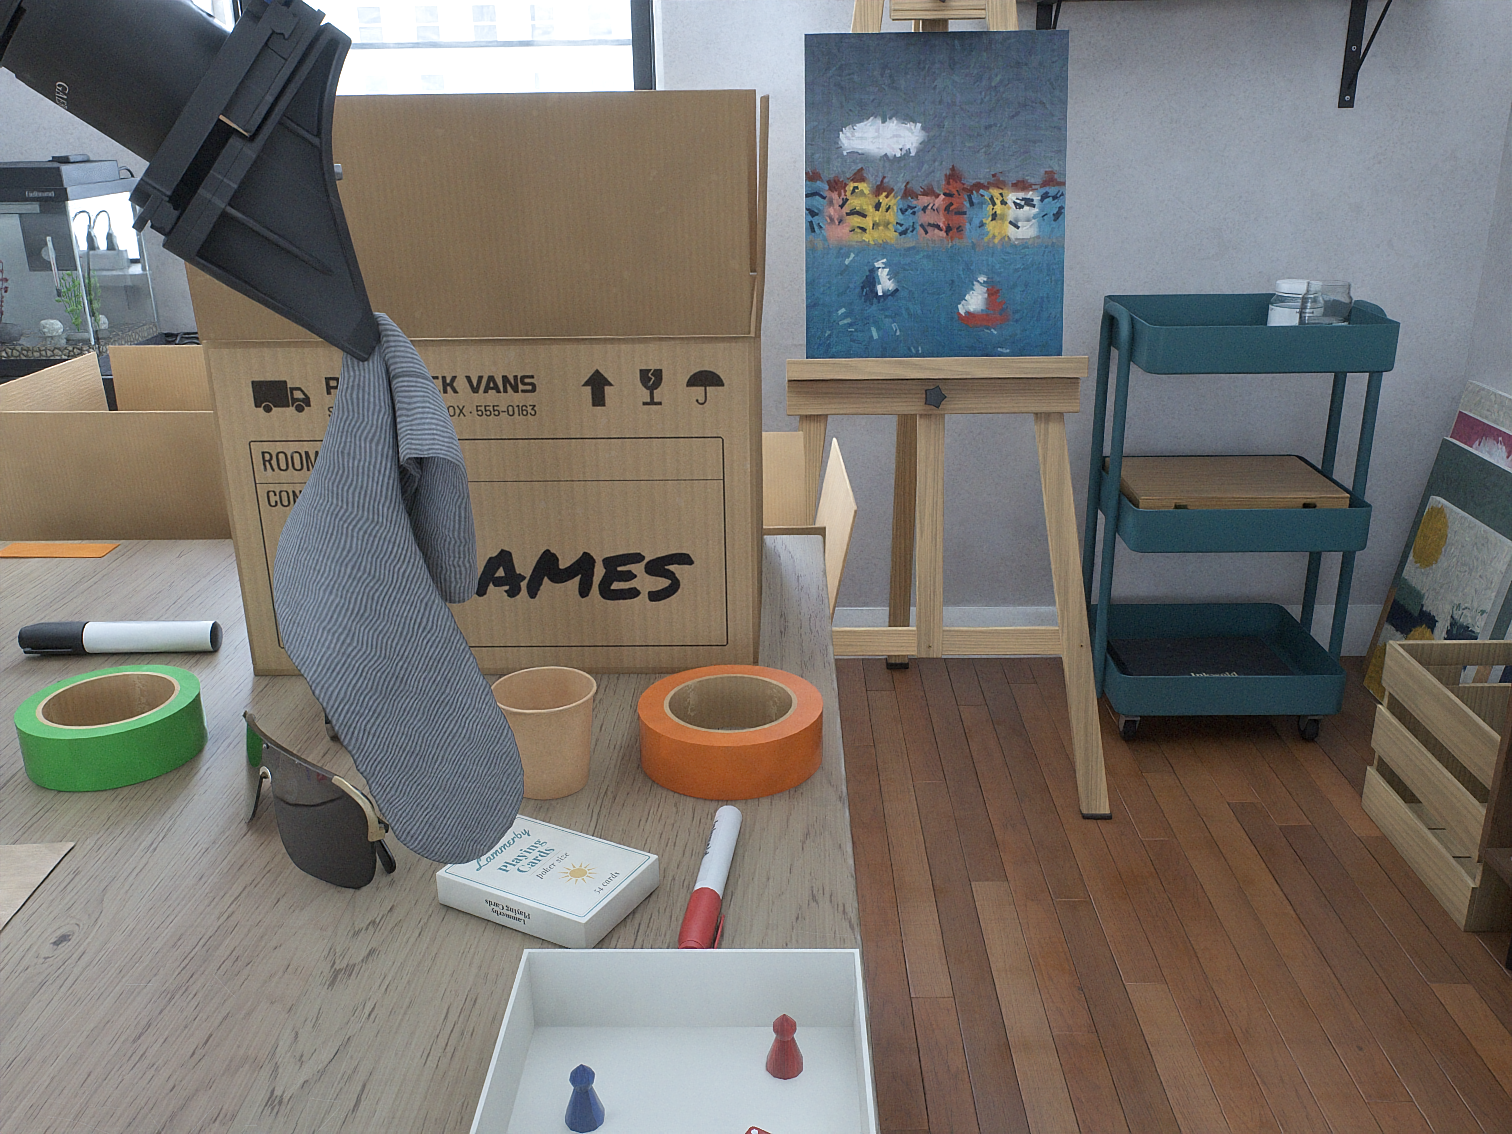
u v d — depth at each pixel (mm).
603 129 799
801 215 2500
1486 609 2264
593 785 784
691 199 814
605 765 807
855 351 2054
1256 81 2404
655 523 893
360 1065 560
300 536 553
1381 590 2736
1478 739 1824
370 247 828
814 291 2043
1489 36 2372
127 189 2318
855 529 2712
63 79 448
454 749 586
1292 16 2366
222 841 731
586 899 641
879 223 2028
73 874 702
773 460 1664
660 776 780
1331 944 1847
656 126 798
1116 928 1889
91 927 656
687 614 916
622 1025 578
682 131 799
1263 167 2455
